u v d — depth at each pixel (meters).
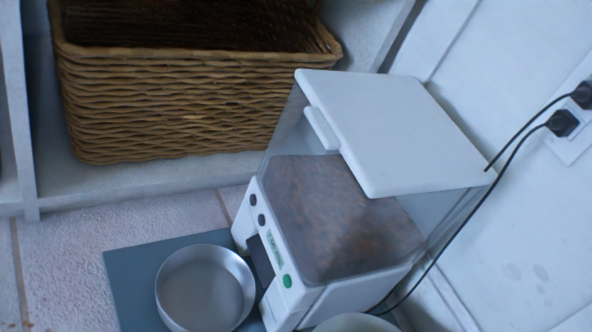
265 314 0.619
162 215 0.704
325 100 0.481
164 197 0.729
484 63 0.574
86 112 0.566
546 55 0.504
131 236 0.662
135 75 0.549
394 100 0.536
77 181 0.631
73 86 0.540
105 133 0.609
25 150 0.523
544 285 0.539
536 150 0.529
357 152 0.437
